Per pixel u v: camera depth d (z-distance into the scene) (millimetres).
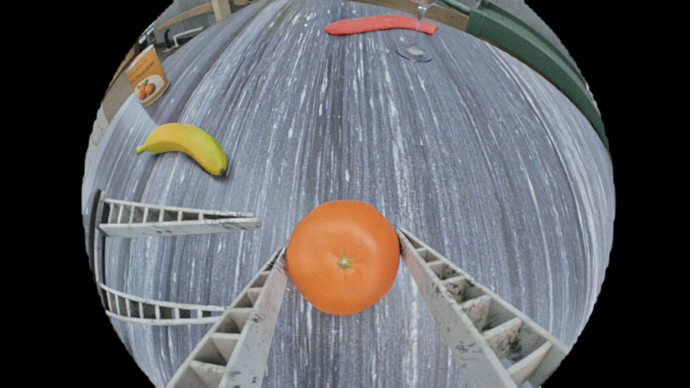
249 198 207
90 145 555
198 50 369
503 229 192
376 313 166
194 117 261
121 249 180
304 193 209
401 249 110
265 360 58
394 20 365
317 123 244
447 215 199
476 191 209
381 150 228
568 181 216
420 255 91
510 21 506
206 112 263
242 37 367
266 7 464
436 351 150
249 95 272
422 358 148
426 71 291
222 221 104
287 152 229
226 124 250
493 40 397
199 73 315
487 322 54
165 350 138
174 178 220
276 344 154
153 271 174
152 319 73
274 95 268
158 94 294
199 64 333
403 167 220
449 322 55
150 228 96
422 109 255
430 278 71
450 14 835
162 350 138
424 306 167
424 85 276
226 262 182
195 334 152
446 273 77
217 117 257
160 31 1975
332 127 242
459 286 66
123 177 226
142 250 182
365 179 214
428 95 267
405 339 156
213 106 268
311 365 148
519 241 186
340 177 215
